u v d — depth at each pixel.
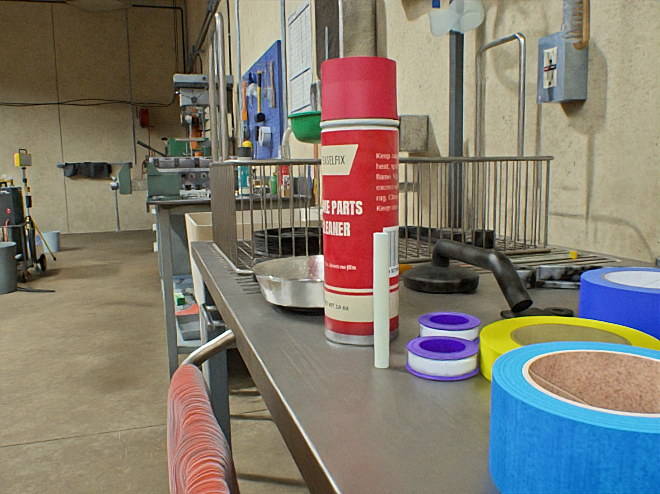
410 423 0.321
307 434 0.310
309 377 0.395
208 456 0.349
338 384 0.382
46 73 9.199
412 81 1.602
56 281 5.326
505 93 1.190
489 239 0.957
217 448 0.362
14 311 4.173
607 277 0.502
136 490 1.786
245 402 2.468
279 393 0.370
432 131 1.509
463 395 0.358
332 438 0.305
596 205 0.963
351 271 0.456
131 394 2.573
